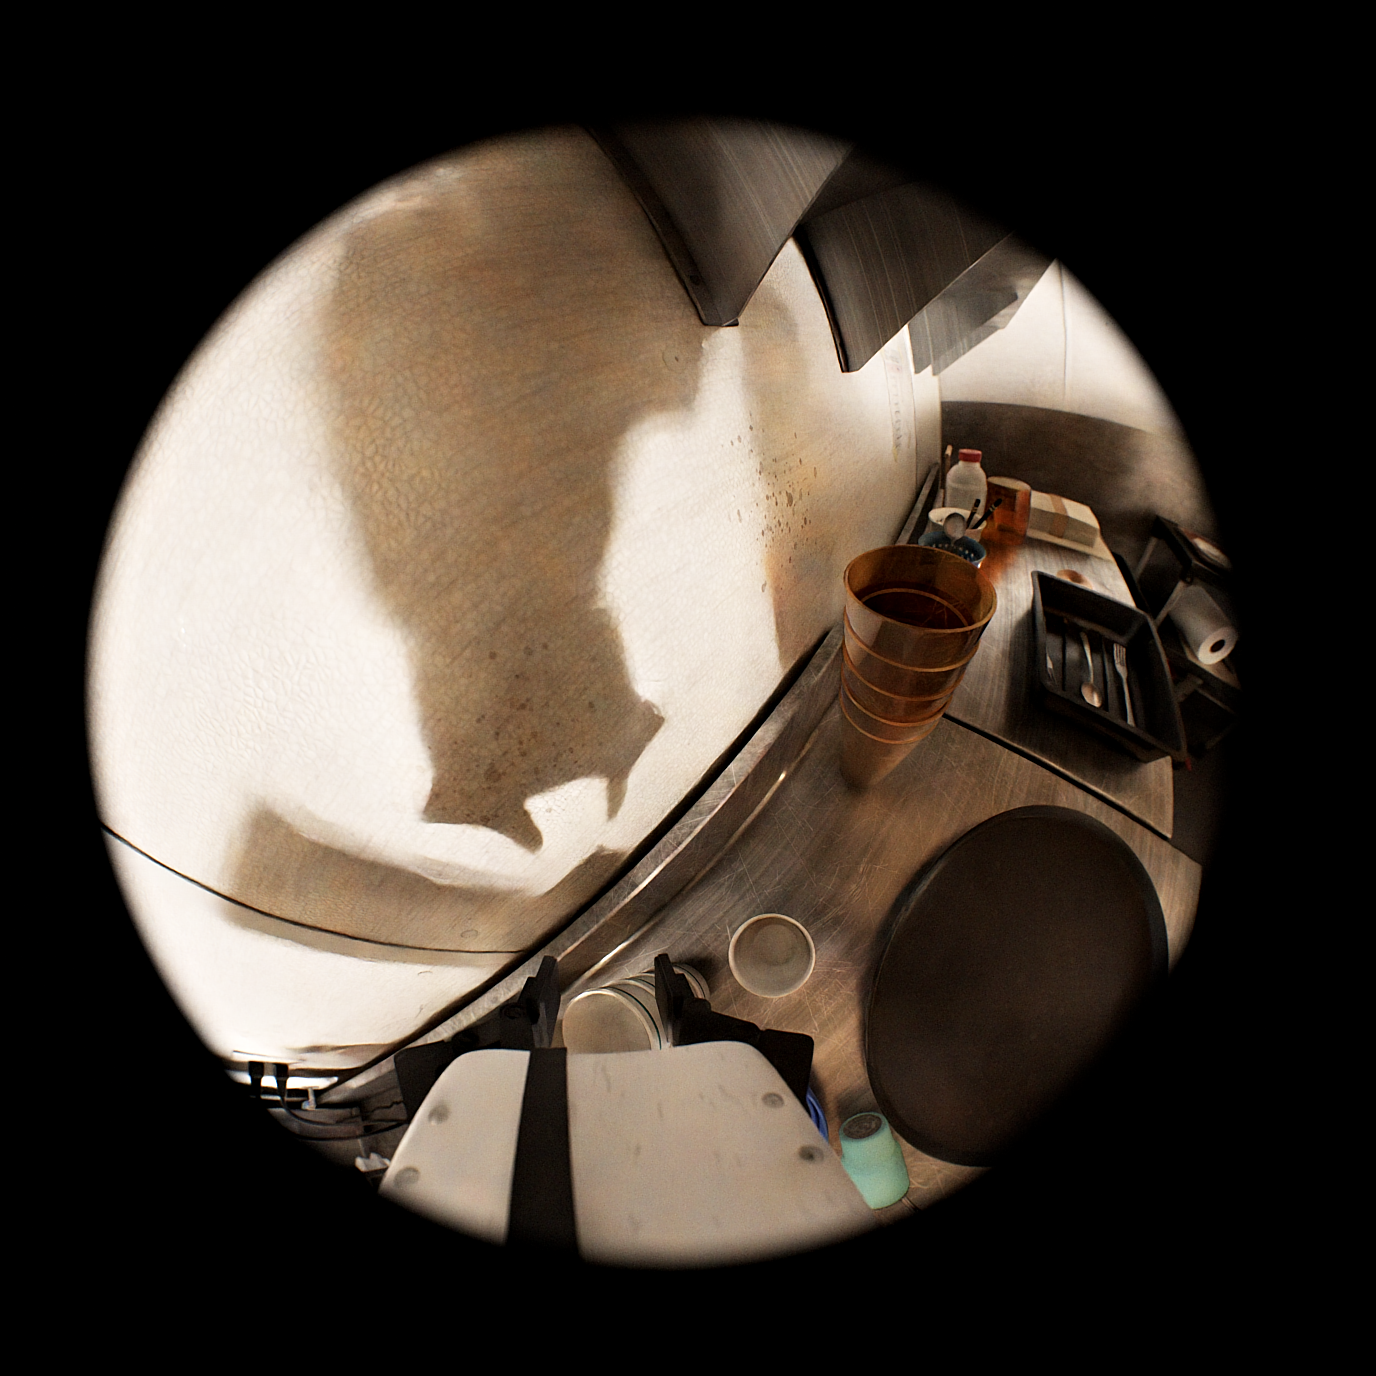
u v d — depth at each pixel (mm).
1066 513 225
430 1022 152
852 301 91
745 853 276
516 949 193
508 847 147
